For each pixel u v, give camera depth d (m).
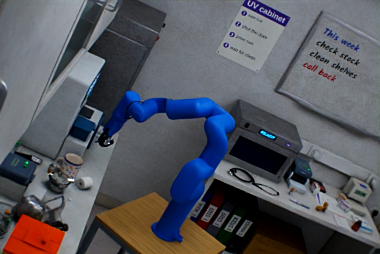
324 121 3.657
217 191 3.588
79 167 2.405
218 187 3.645
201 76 3.561
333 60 3.472
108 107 3.057
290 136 3.373
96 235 3.649
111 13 2.383
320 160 3.720
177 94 3.617
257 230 3.586
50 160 2.483
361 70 3.490
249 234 3.671
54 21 1.022
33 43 0.921
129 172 3.865
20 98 1.069
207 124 2.201
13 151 2.402
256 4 3.355
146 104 2.408
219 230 3.670
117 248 3.630
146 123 3.709
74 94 2.359
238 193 3.701
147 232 2.387
